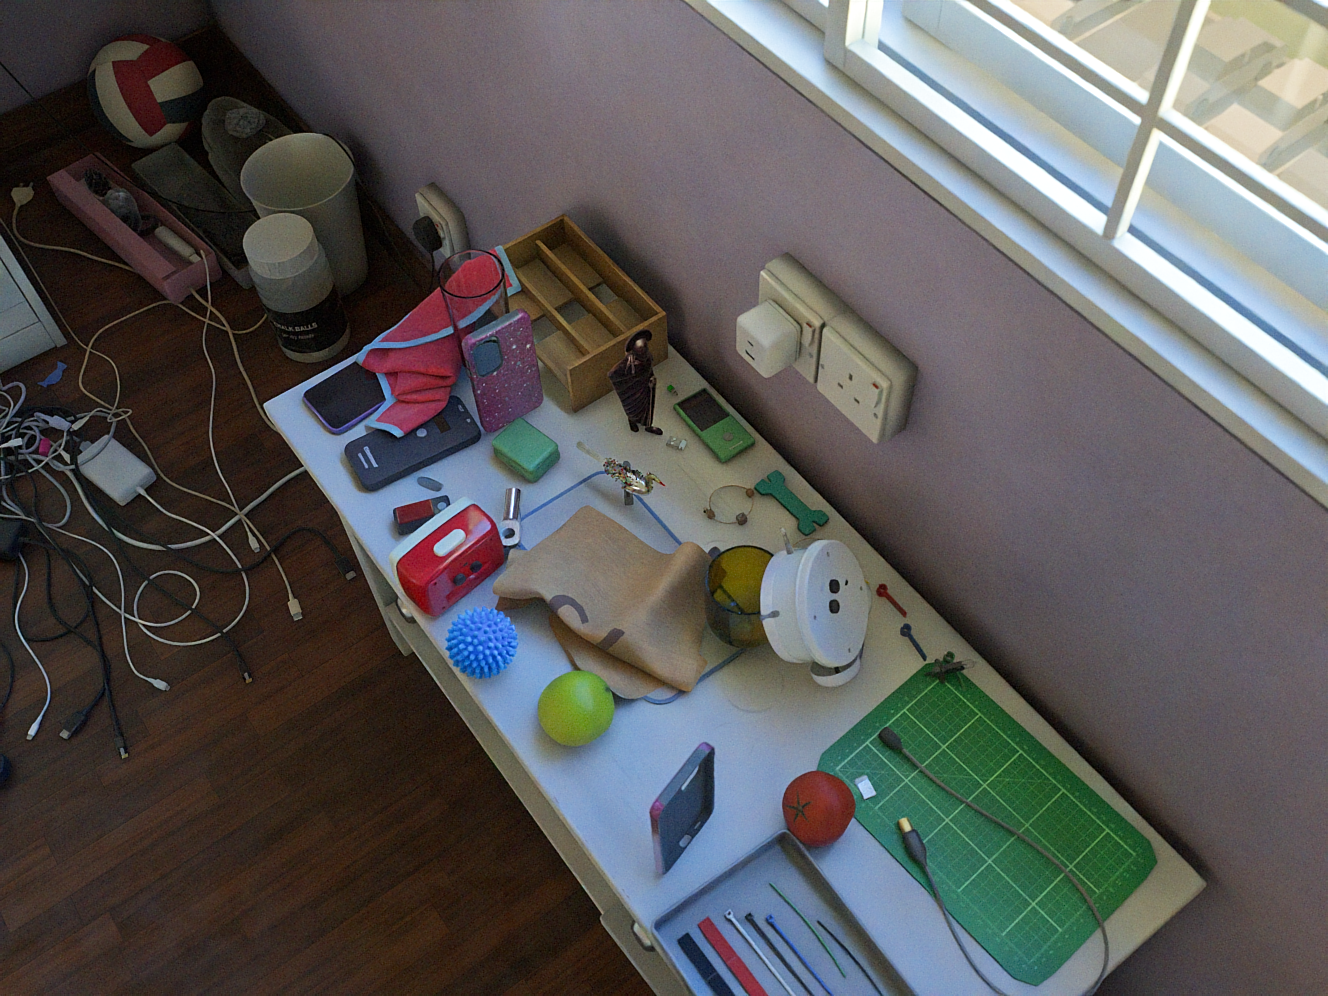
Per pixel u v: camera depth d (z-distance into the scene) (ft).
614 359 4.646
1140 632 3.423
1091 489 3.273
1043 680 3.986
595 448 4.632
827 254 3.727
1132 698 3.623
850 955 3.604
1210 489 2.906
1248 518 2.854
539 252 4.951
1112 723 3.782
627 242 4.854
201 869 5.657
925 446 3.837
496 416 4.617
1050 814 3.823
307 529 6.621
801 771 3.929
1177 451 2.931
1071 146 3.199
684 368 4.829
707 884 3.664
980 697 4.039
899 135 3.238
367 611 6.360
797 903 3.696
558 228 4.966
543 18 4.449
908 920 3.671
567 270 4.841
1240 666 3.150
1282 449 2.673
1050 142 3.209
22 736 6.035
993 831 3.799
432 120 5.955
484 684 4.121
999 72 3.307
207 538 6.600
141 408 7.117
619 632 4.048
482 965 5.396
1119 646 3.541
